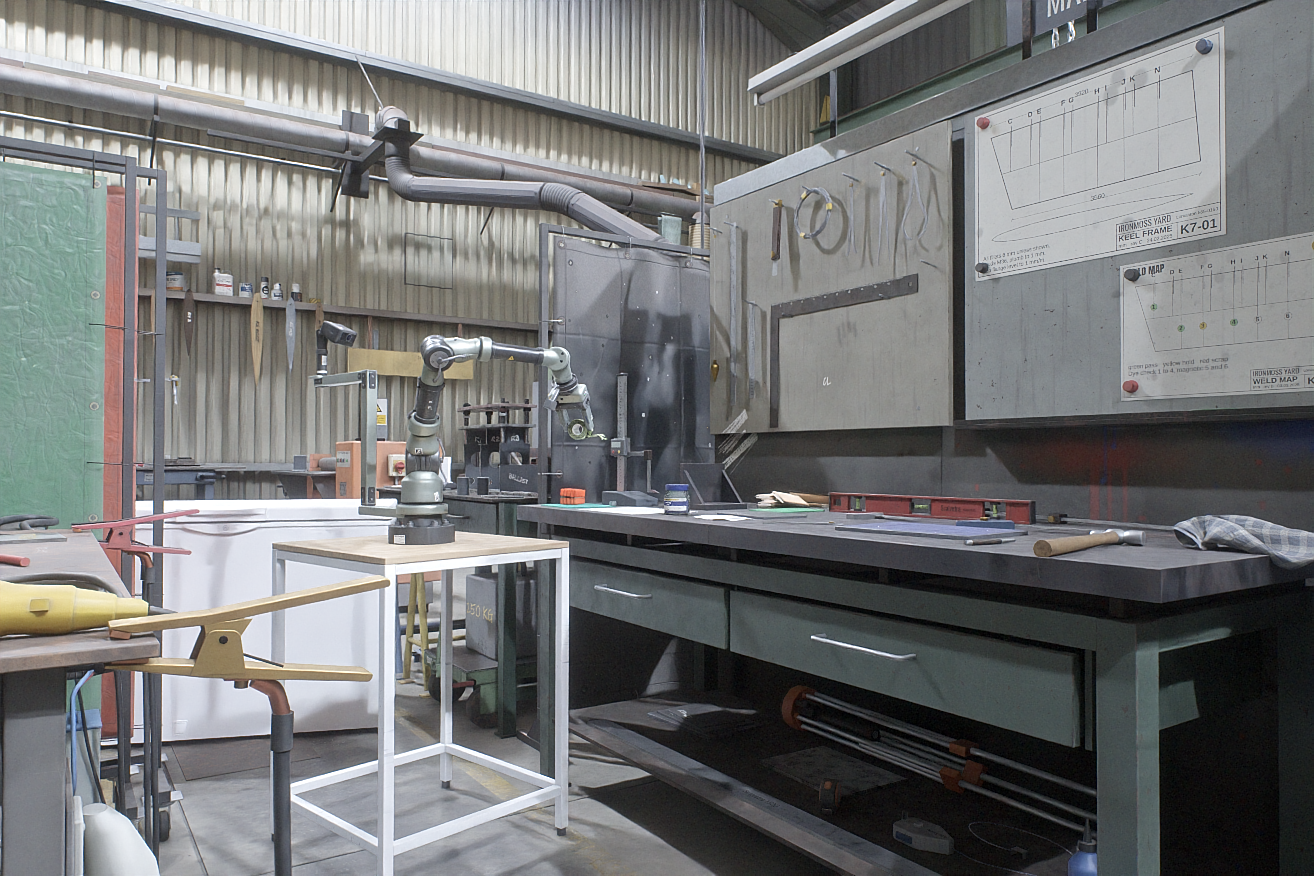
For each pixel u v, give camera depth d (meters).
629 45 10.171
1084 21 8.587
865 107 10.858
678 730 2.618
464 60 9.051
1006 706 1.434
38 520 1.986
